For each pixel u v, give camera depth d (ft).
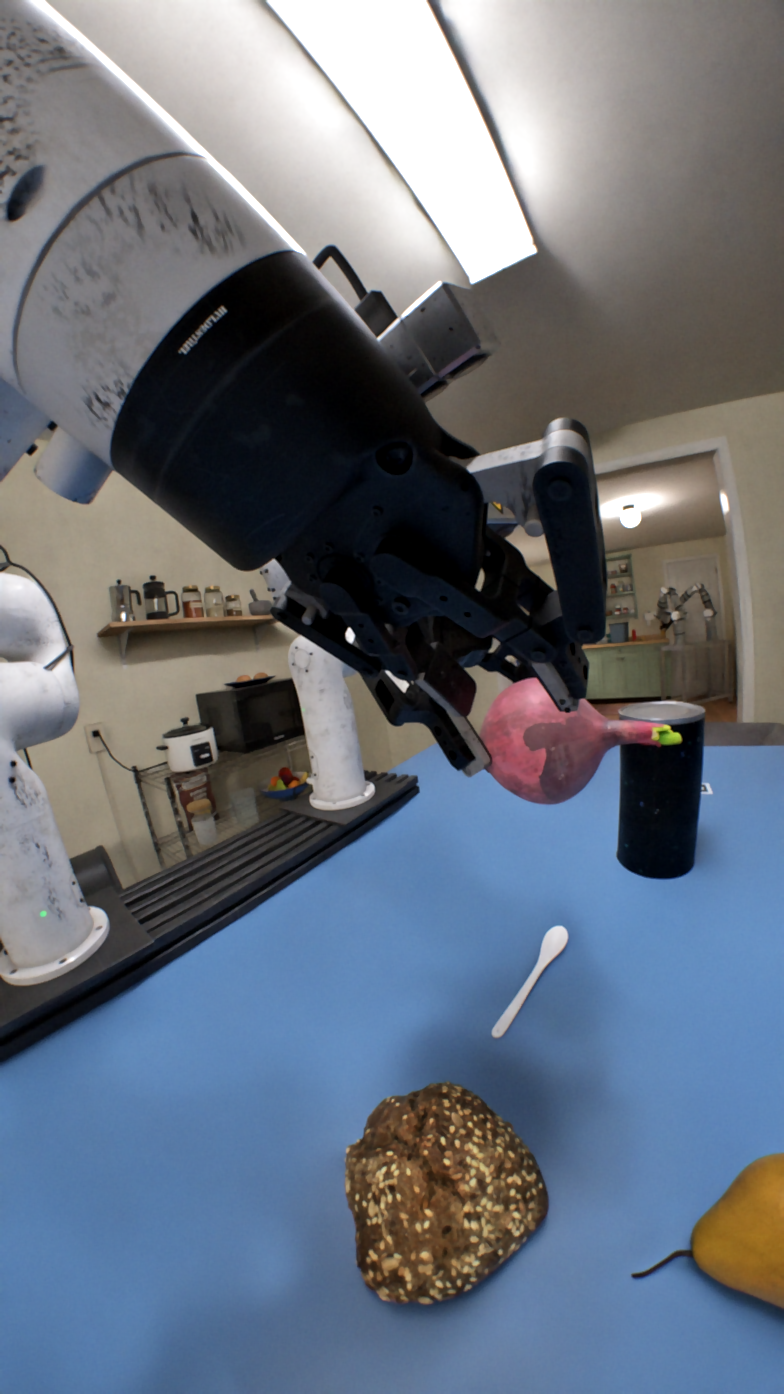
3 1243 0.247
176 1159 0.483
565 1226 0.341
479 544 0.320
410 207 1.899
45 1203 0.337
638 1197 0.352
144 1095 0.619
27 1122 0.484
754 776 1.775
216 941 1.230
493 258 2.277
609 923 1.069
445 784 2.639
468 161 1.440
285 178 1.550
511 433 5.846
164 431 0.195
